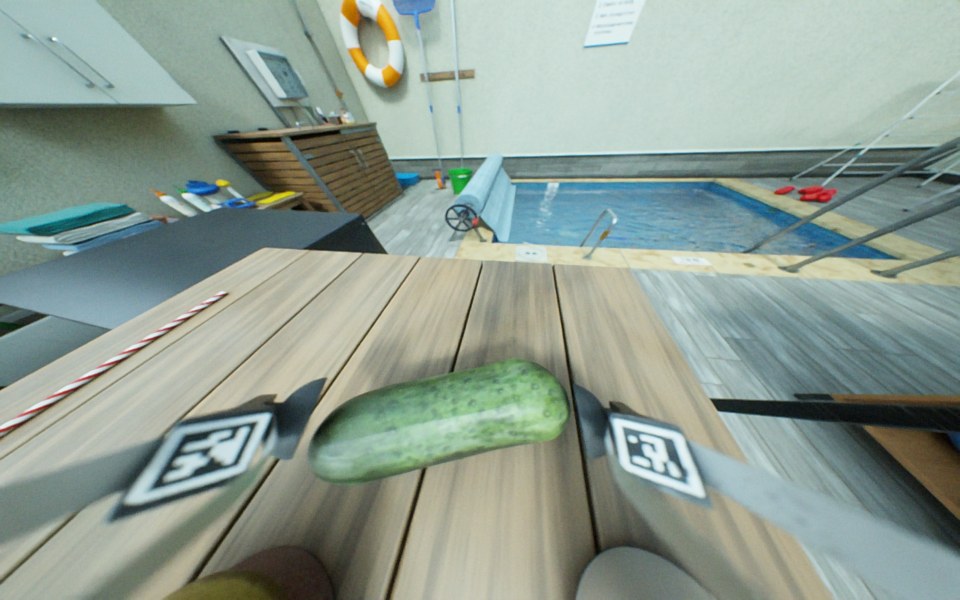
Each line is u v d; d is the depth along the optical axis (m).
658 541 0.085
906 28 1.456
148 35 0.993
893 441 0.518
